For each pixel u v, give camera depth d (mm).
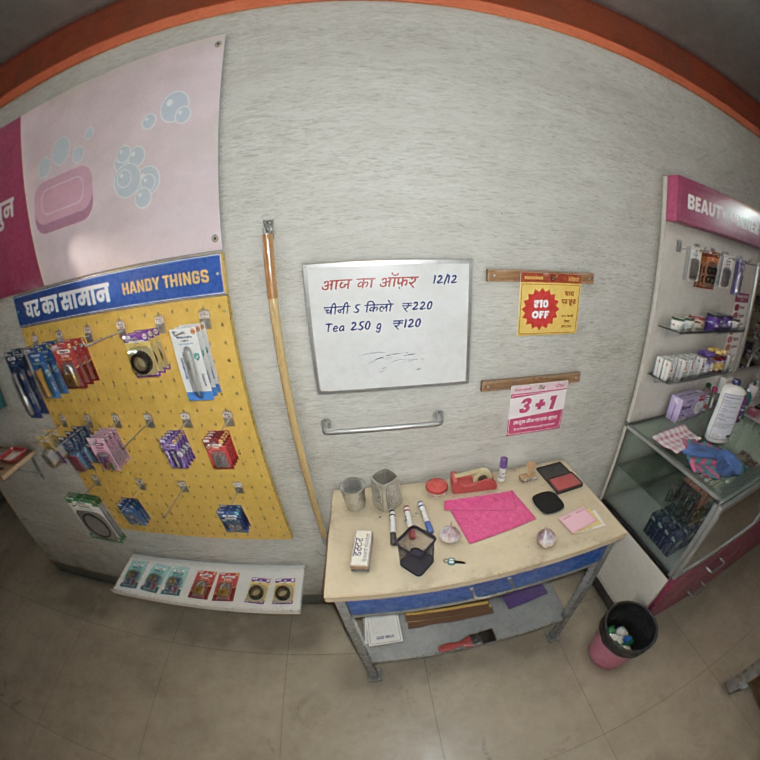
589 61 637
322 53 544
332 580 648
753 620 788
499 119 679
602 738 573
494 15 560
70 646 582
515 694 811
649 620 836
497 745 624
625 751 499
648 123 730
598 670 843
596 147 741
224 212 641
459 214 755
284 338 781
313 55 541
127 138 490
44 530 811
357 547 722
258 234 679
